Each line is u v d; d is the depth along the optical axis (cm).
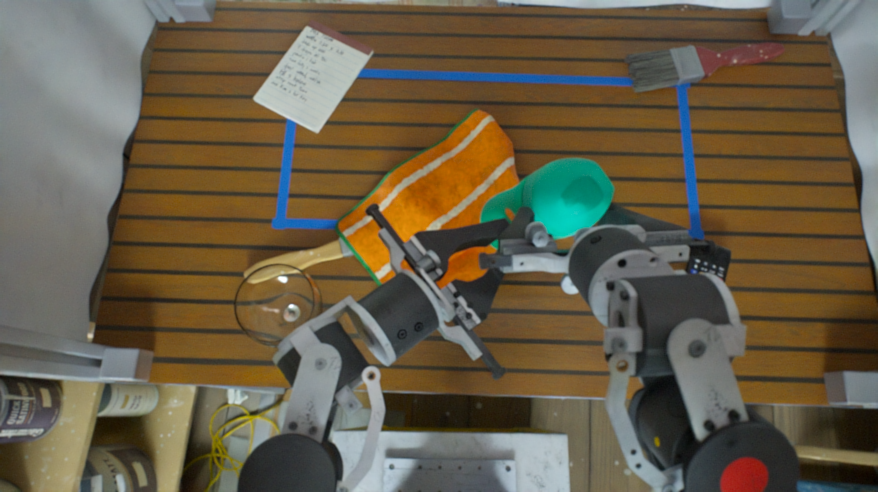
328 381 38.5
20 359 51.7
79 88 65.5
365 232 69.8
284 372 40.6
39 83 59.8
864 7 73.1
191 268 70.5
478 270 68.2
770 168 73.7
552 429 131.4
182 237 71.7
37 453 86.4
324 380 38.5
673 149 74.6
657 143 74.9
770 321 67.9
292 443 36.8
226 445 131.1
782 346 67.1
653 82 75.7
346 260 70.6
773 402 65.2
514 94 77.2
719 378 28.5
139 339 68.0
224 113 76.8
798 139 74.8
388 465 83.8
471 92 77.3
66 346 57.9
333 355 39.0
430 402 133.4
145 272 70.4
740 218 71.7
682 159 74.2
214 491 128.2
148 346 67.8
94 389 89.1
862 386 62.2
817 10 75.2
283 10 81.5
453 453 85.1
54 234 62.1
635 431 36.5
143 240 71.7
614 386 29.3
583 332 67.8
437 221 69.3
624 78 77.7
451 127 75.8
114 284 70.0
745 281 69.4
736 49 77.2
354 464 84.8
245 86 78.0
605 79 77.7
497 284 46.3
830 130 75.2
